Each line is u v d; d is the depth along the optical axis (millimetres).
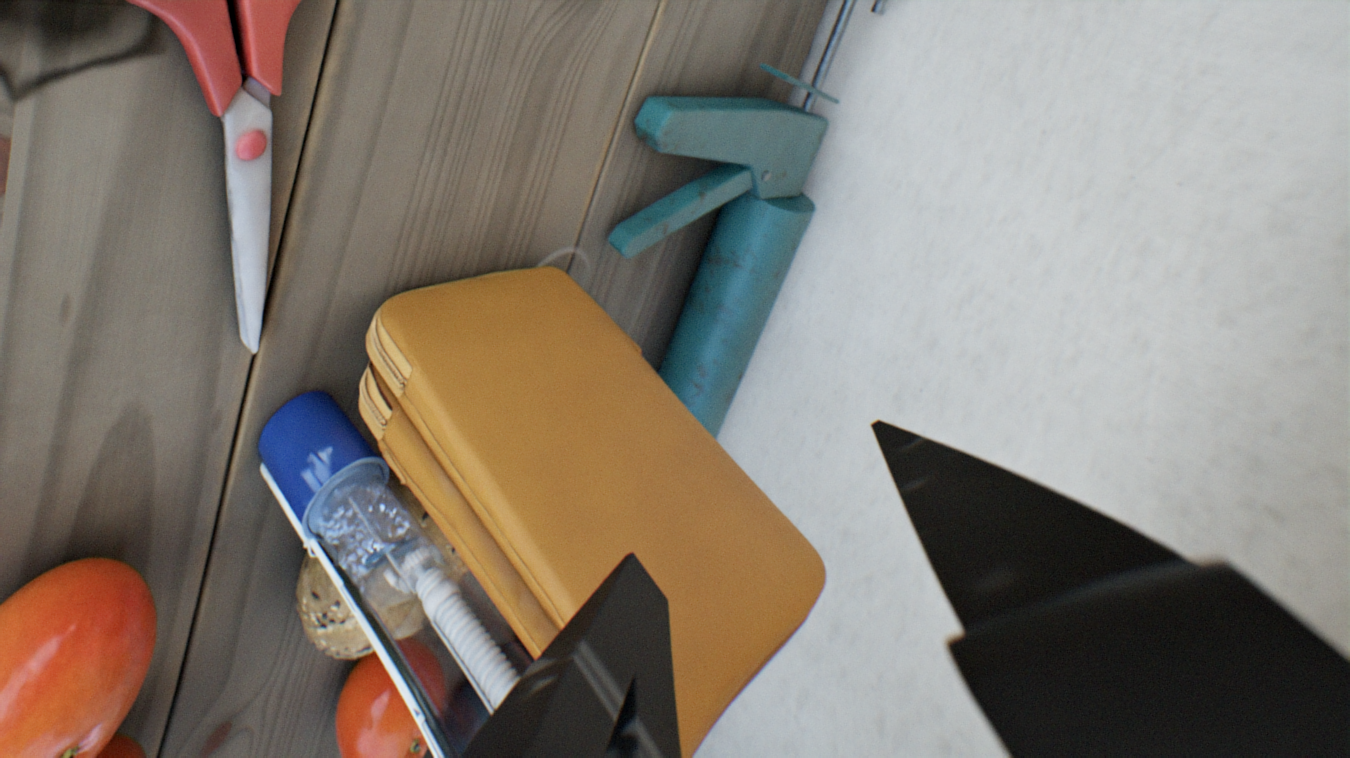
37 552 284
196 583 346
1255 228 399
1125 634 56
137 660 271
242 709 405
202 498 328
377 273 345
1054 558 73
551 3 353
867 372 525
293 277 314
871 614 520
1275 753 52
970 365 480
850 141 538
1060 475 449
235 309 301
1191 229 411
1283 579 407
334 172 307
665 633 128
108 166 246
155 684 353
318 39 279
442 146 342
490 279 386
